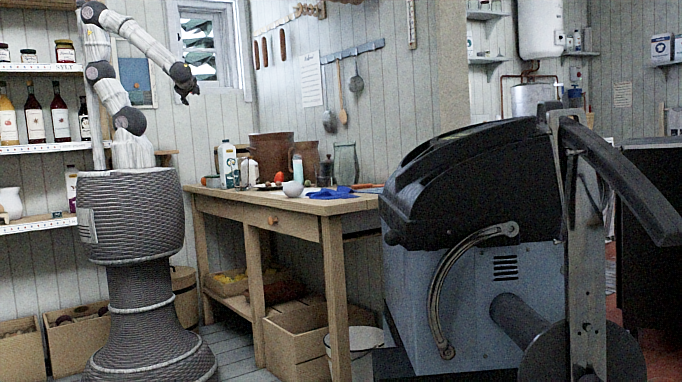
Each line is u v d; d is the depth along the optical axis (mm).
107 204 1948
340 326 1803
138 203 1980
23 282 2636
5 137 2456
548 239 1124
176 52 2954
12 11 2551
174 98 2982
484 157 1125
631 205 634
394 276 1402
